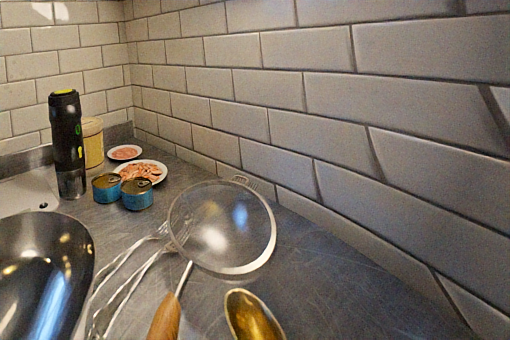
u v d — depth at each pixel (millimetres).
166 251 438
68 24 896
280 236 468
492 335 426
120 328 363
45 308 377
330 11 457
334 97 463
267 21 550
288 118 530
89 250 359
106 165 778
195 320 363
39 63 839
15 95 799
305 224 494
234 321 291
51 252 409
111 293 396
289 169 537
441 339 400
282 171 549
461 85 380
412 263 444
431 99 393
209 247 444
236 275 351
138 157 810
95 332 362
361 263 446
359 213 465
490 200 391
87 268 356
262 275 409
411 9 393
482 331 429
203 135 722
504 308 414
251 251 422
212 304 376
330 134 474
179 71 778
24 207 579
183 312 370
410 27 395
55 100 610
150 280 405
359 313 394
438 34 383
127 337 356
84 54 917
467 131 385
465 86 379
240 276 351
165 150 865
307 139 504
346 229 482
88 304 289
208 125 704
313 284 408
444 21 380
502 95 369
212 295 385
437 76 387
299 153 520
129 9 973
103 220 539
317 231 482
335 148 471
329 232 484
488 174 386
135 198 555
